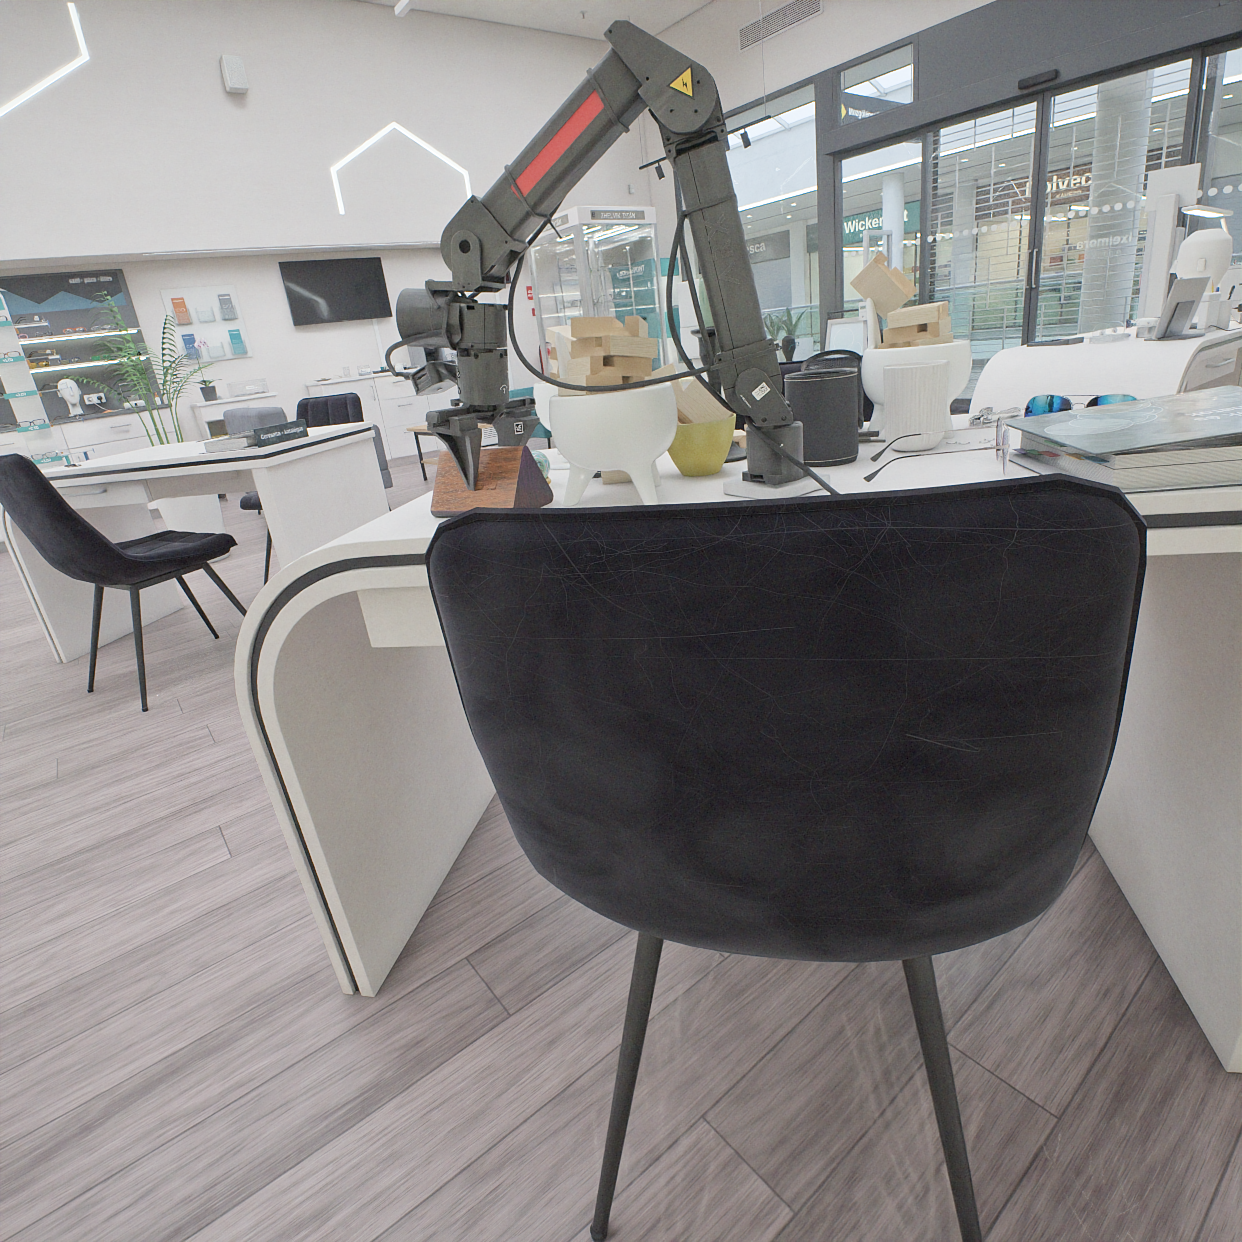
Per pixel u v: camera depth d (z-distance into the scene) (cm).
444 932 122.1
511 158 706.5
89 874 147.5
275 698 90.9
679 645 39.0
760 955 58.4
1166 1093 82.9
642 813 47.0
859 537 33.9
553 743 46.0
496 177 701.6
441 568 41.6
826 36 600.3
